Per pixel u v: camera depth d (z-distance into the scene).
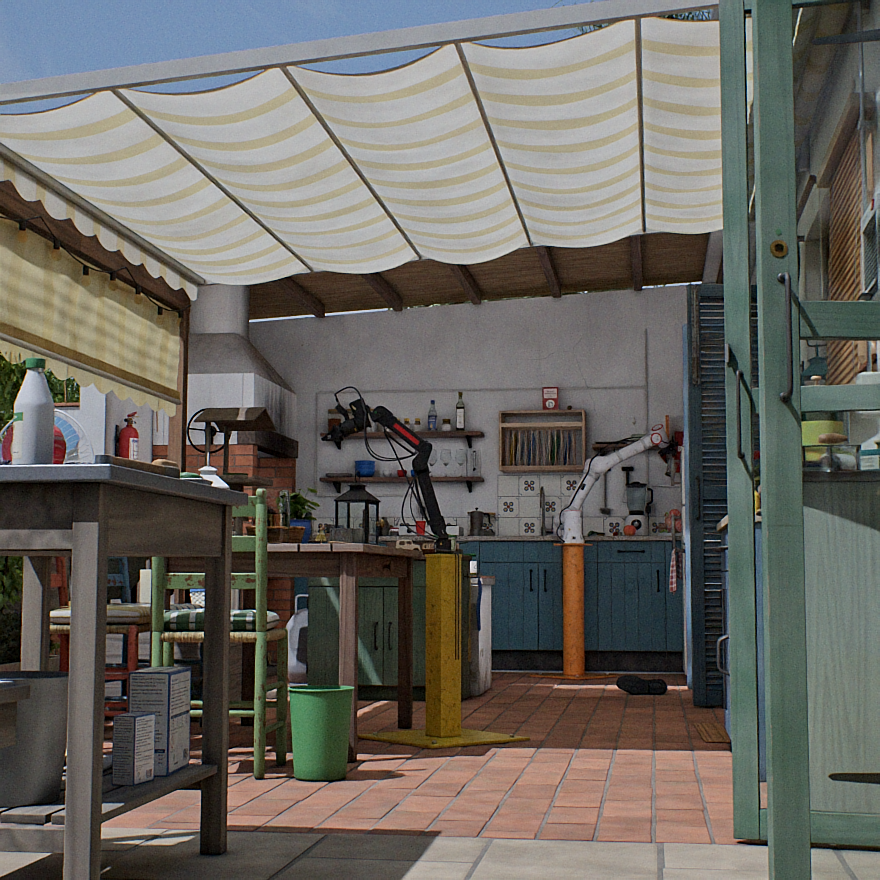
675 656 9.771
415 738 5.658
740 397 3.587
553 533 10.474
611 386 10.528
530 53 4.907
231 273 7.707
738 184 3.639
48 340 6.216
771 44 2.500
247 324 9.802
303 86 5.178
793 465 2.429
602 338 10.571
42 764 2.746
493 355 10.673
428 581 5.809
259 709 4.599
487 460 10.603
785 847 2.367
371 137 5.666
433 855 3.340
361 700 7.581
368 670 7.567
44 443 2.673
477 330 10.708
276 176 5.981
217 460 9.047
